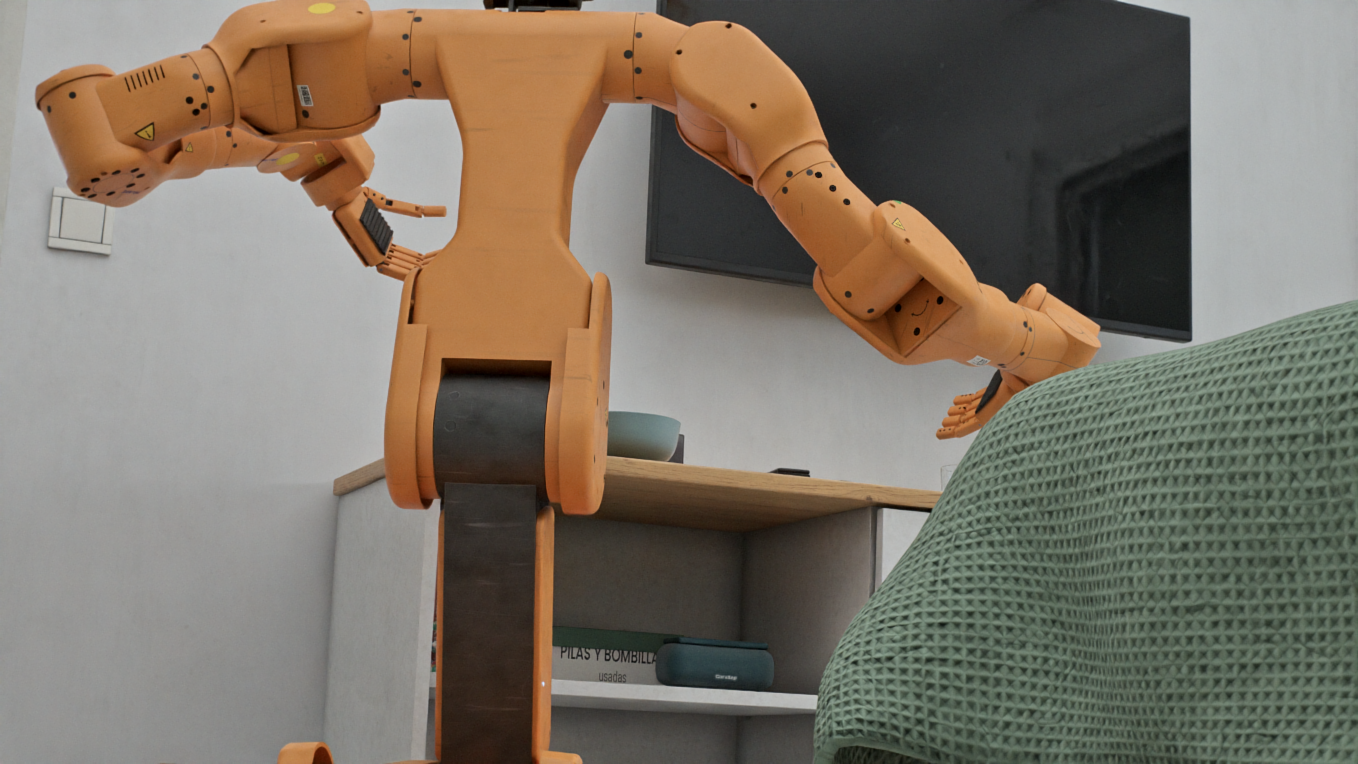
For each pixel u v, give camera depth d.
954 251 2.285
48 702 2.742
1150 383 1.422
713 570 3.134
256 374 2.923
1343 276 3.769
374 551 2.730
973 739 1.502
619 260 3.181
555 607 3.022
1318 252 3.754
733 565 3.149
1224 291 3.652
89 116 2.242
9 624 2.737
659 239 3.040
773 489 2.712
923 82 3.272
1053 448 1.500
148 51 2.931
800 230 2.270
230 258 2.934
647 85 2.324
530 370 2.237
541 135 2.281
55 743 2.738
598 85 2.316
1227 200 3.686
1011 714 1.492
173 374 2.876
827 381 3.298
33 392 2.795
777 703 2.707
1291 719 1.240
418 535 2.557
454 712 2.205
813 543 2.949
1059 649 1.480
